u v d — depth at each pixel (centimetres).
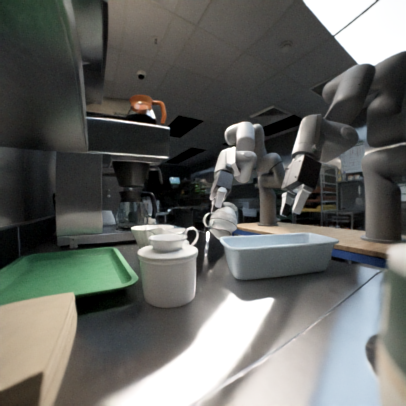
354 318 22.6
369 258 47.3
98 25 44.5
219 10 142.2
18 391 10.9
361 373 15.5
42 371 11.3
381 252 44.7
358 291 29.5
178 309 27.6
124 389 14.3
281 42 173.1
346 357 16.9
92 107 256.7
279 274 38.5
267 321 23.7
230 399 13.4
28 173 69.9
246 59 199.3
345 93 49.1
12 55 19.7
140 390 14.2
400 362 5.1
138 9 140.0
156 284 27.7
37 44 18.3
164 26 155.1
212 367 16.5
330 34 164.0
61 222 65.2
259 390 14.1
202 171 785.6
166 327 23.0
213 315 25.9
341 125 44.9
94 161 71.3
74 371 15.9
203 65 210.5
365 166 58.4
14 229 48.9
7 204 53.2
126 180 83.5
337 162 340.6
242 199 564.3
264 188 111.2
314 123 46.1
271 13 145.0
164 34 163.5
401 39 175.2
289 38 168.3
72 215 67.2
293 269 38.6
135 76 224.6
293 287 33.5
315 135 44.9
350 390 14.1
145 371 16.0
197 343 20.0
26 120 34.2
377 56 190.7
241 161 72.8
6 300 27.6
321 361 16.5
